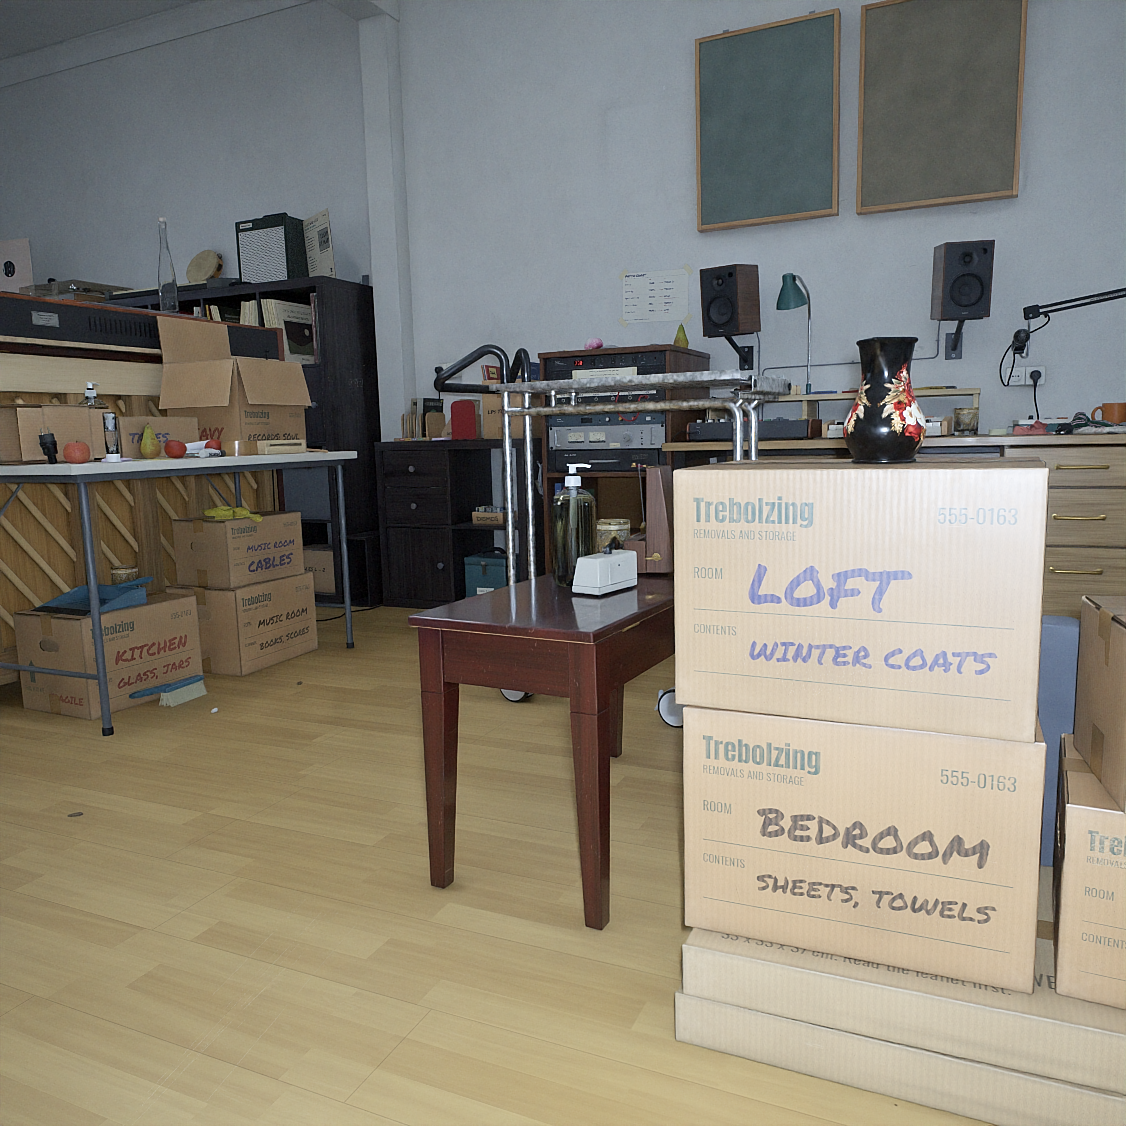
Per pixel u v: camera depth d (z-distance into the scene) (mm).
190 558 3096
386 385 4434
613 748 2192
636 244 3929
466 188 4225
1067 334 3313
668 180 3833
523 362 2761
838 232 3585
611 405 2502
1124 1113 964
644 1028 1205
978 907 1037
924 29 3306
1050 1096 993
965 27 3251
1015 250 3343
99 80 5060
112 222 5172
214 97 4750
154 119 4937
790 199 3581
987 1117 1024
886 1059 1064
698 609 1123
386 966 1361
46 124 5276
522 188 4110
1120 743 975
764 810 1121
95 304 3158
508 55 4047
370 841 1784
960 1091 1033
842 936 1106
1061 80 3210
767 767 1112
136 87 4958
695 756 1148
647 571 1862
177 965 1378
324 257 4286
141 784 2114
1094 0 3138
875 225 3526
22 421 2373
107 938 1459
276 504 3874
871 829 1073
